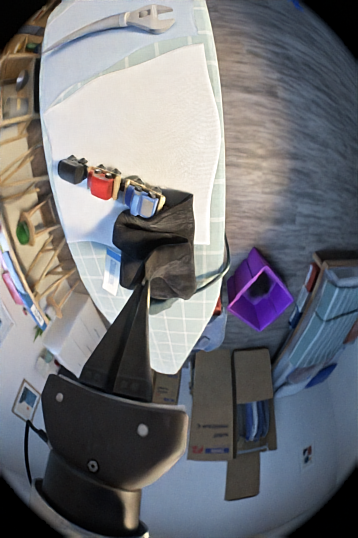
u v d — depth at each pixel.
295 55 0.308
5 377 0.573
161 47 0.113
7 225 0.814
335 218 0.798
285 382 1.433
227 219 1.062
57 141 0.189
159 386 1.865
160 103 0.158
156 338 0.415
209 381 1.587
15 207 0.898
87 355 1.585
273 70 0.466
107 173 0.189
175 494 0.879
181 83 0.141
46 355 1.157
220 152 0.182
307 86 0.411
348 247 0.850
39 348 1.172
